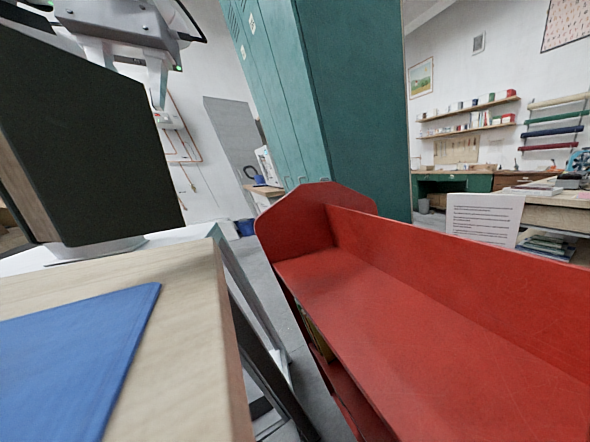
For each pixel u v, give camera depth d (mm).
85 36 267
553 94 2789
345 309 365
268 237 536
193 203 3165
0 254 833
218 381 137
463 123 3822
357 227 501
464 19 3209
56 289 259
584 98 2477
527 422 197
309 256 593
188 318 198
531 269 225
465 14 3176
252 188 1689
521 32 2792
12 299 241
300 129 832
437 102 4041
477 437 188
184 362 152
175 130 2767
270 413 795
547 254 1164
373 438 464
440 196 4350
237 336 497
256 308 944
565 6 2425
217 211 3388
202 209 3255
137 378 141
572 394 219
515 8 2748
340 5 644
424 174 4094
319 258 577
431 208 4949
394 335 305
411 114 4592
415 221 3987
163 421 116
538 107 2867
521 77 2968
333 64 679
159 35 288
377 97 820
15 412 120
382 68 799
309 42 618
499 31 2956
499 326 288
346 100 742
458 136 3986
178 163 2938
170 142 2807
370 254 504
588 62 2463
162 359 155
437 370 251
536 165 3233
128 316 198
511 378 238
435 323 325
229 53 2959
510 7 2779
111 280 276
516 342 277
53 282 277
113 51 284
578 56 2503
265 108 1050
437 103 4048
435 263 338
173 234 627
